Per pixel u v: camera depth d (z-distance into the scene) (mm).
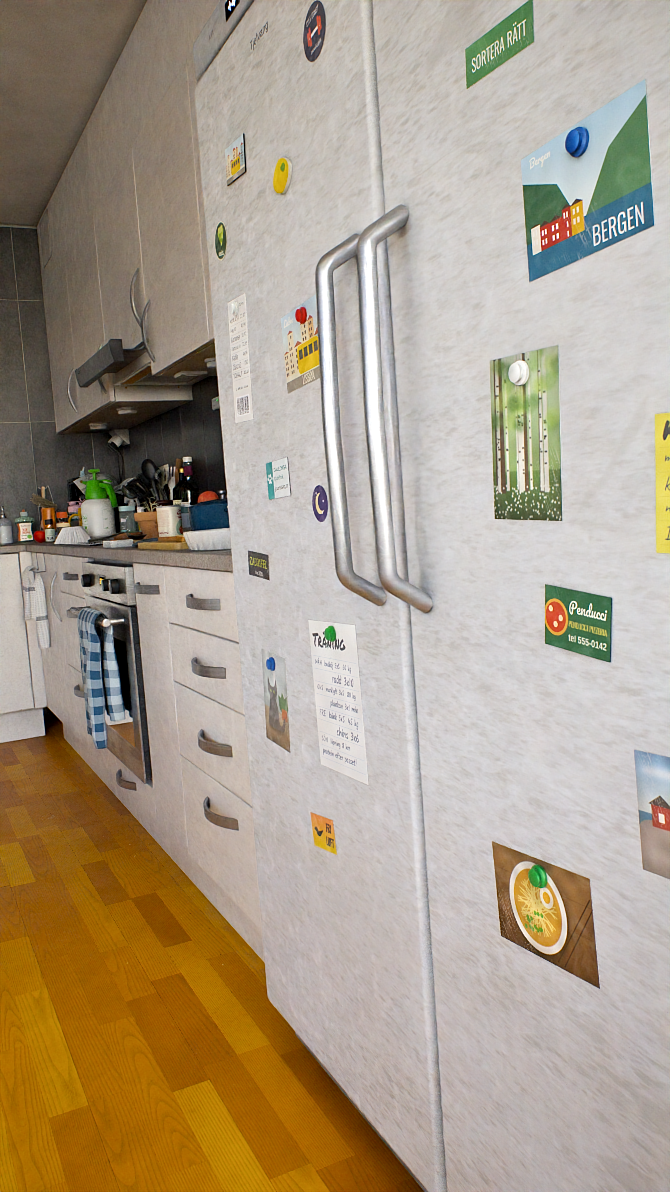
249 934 2090
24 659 4181
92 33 2862
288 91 1214
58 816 3140
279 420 1354
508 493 877
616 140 709
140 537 3333
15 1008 1905
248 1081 1605
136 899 2408
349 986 1338
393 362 1061
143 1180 1383
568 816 848
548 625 843
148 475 3868
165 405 3882
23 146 3674
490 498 905
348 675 1233
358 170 1070
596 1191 868
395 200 1005
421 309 981
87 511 3835
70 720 3667
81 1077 1651
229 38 1377
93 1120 1531
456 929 1049
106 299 3505
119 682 2576
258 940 2037
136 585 2310
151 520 3689
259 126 1309
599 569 777
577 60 738
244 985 1932
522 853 918
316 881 1409
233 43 1362
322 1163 1392
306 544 1313
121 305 3314
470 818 998
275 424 1369
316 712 1341
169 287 2784
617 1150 834
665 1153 778
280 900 1562
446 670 1011
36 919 2329
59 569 3529
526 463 848
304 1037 1526
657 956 762
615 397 739
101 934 2218
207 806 2023
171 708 2257
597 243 739
